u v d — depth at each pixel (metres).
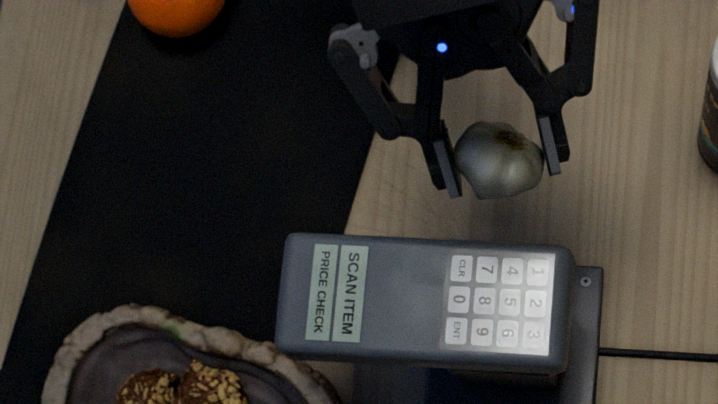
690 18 0.898
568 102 0.887
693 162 0.880
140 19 0.845
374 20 0.471
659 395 0.852
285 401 0.807
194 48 0.890
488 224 0.872
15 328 0.855
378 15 0.469
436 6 0.472
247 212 0.870
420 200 0.874
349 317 0.685
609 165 0.879
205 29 0.893
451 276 0.689
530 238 0.870
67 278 0.861
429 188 0.876
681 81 0.890
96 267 0.863
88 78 0.890
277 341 0.686
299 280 0.690
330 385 0.836
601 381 0.854
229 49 0.890
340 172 0.875
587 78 0.604
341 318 0.685
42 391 0.848
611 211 0.874
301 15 0.895
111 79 0.886
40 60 0.892
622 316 0.861
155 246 0.865
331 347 0.684
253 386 0.814
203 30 0.893
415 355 0.684
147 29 0.893
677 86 0.889
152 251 0.865
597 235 0.871
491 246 0.693
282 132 0.880
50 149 0.880
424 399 0.851
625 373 0.855
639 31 0.896
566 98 0.615
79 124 0.884
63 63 0.892
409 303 0.687
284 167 0.875
